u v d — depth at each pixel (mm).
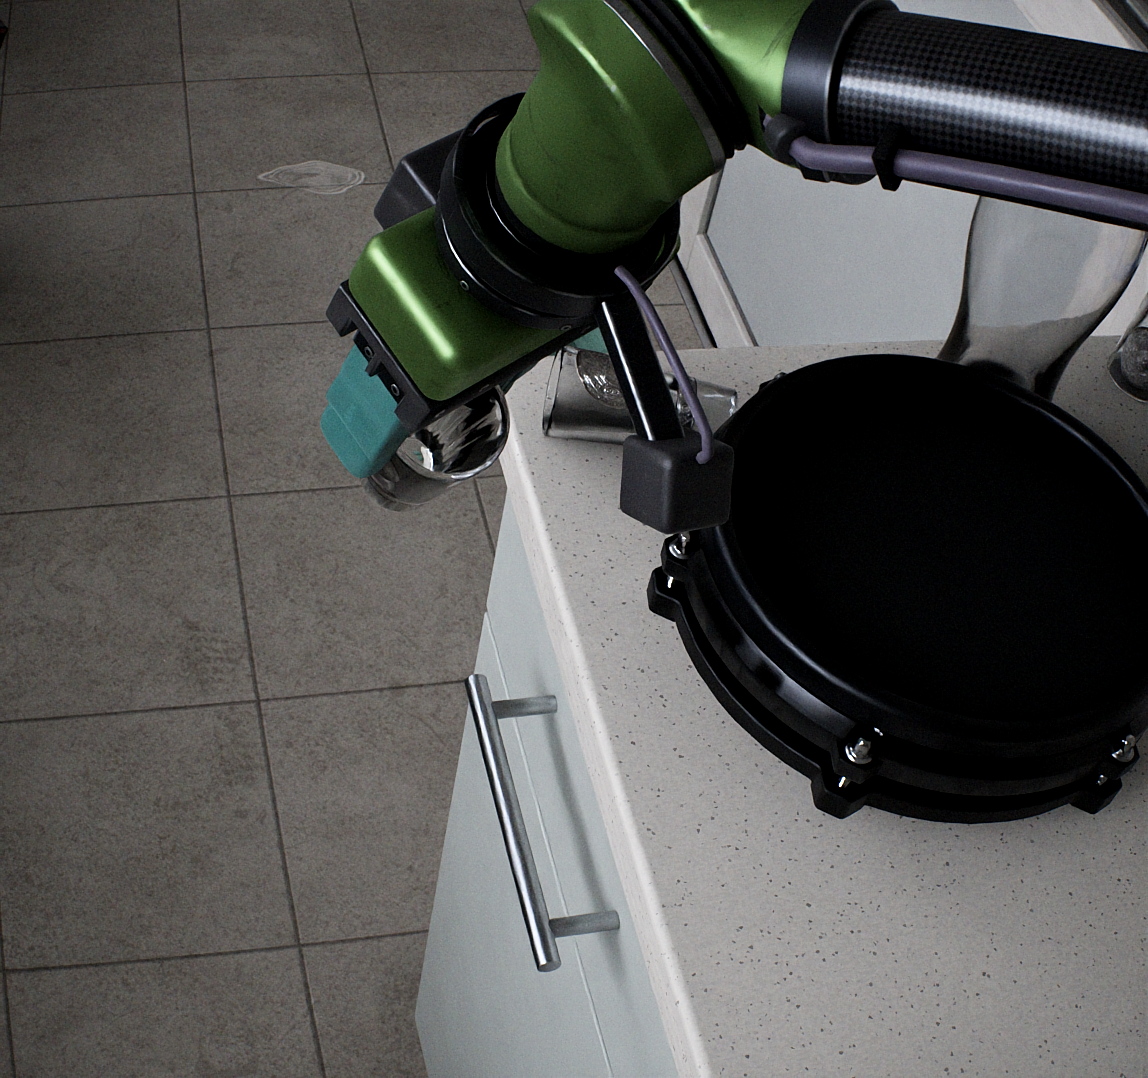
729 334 2200
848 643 686
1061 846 698
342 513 1955
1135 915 679
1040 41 343
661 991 643
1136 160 327
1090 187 331
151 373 2059
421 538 1949
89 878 1579
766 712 693
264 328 2146
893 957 649
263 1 2693
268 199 2328
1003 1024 635
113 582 1831
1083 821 709
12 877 1562
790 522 726
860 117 361
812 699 655
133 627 1794
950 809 666
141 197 2291
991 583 722
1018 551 738
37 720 1691
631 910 675
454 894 1181
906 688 674
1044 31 1387
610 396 786
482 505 1999
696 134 387
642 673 727
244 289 2191
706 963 636
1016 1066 622
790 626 658
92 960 1519
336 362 2124
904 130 356
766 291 2099
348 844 1660
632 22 377
